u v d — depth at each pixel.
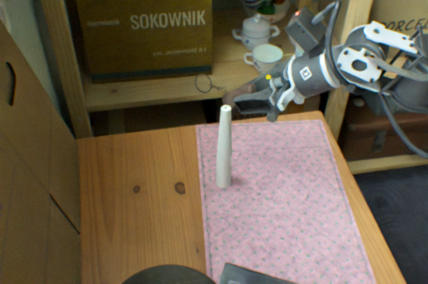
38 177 0.652
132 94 1.345
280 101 0.654
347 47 0.610
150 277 0.700
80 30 1.561
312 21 0.633
